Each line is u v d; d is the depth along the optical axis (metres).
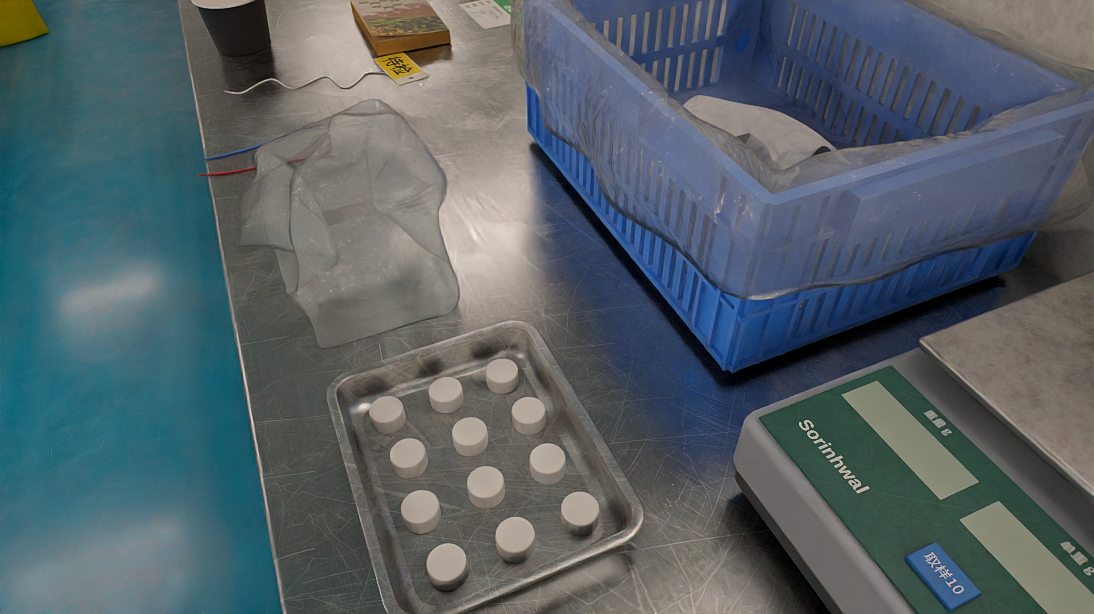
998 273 0.633
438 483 0.502
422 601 0.443
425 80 0.946
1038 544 0.372
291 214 0.740
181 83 2.695
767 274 0.501
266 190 0.772
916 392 0.445
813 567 0.415
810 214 0.478
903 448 0.416
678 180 0.541
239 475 1.453
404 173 0.789
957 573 0.359
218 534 1.361
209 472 1.460
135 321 1.781
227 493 1.424
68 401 1.602
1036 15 0.601
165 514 1.394
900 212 0.488
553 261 0.677
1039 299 0.472
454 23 1.075
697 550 0.466
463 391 0.561
